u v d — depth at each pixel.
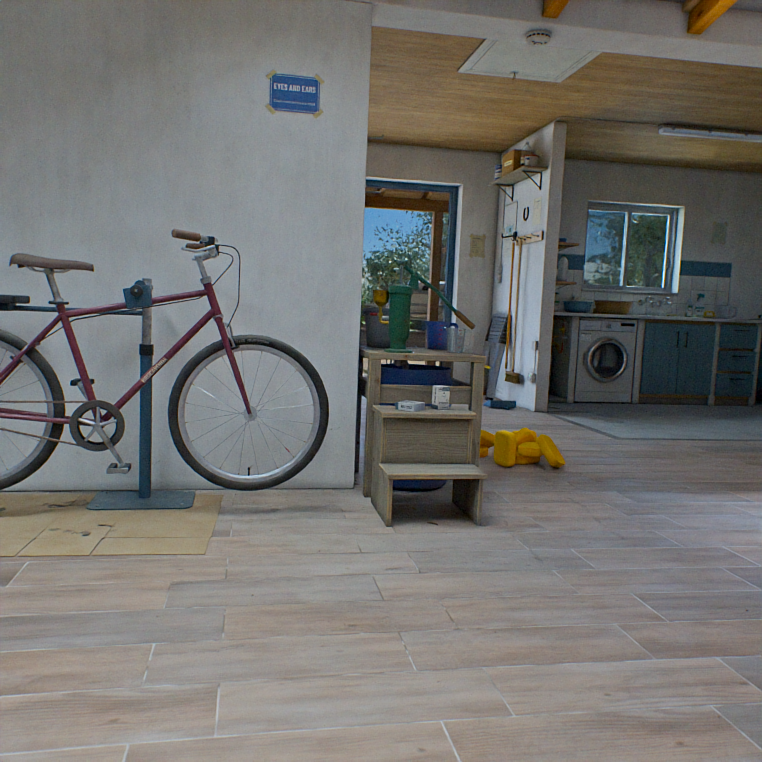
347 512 2.882
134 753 1.307
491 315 7.326
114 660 1.634
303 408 3.177
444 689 1.564
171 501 2.911
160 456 3.087
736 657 1.785
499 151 7.102
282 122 3.033
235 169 3.018
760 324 7.247
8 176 2.866
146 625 1.814
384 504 2.752
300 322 3.135
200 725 1.398
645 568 2.386
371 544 2.502
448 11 3.111
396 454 2.862
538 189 6.216
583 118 5.829
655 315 7.564
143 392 2.898
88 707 1.447
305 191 3.080
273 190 3.055
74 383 2.702
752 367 7.259
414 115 5.935
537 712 1.492
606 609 2.034
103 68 2.887
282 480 2.774
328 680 1.581
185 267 3.023
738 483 3.736
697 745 1.408
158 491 3.057
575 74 4.805
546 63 4.584
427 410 2.925
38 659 1.629
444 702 1.513
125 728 1.381
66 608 1.897
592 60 4.539
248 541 2.480
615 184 7.419
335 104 3.064
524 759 1.335
